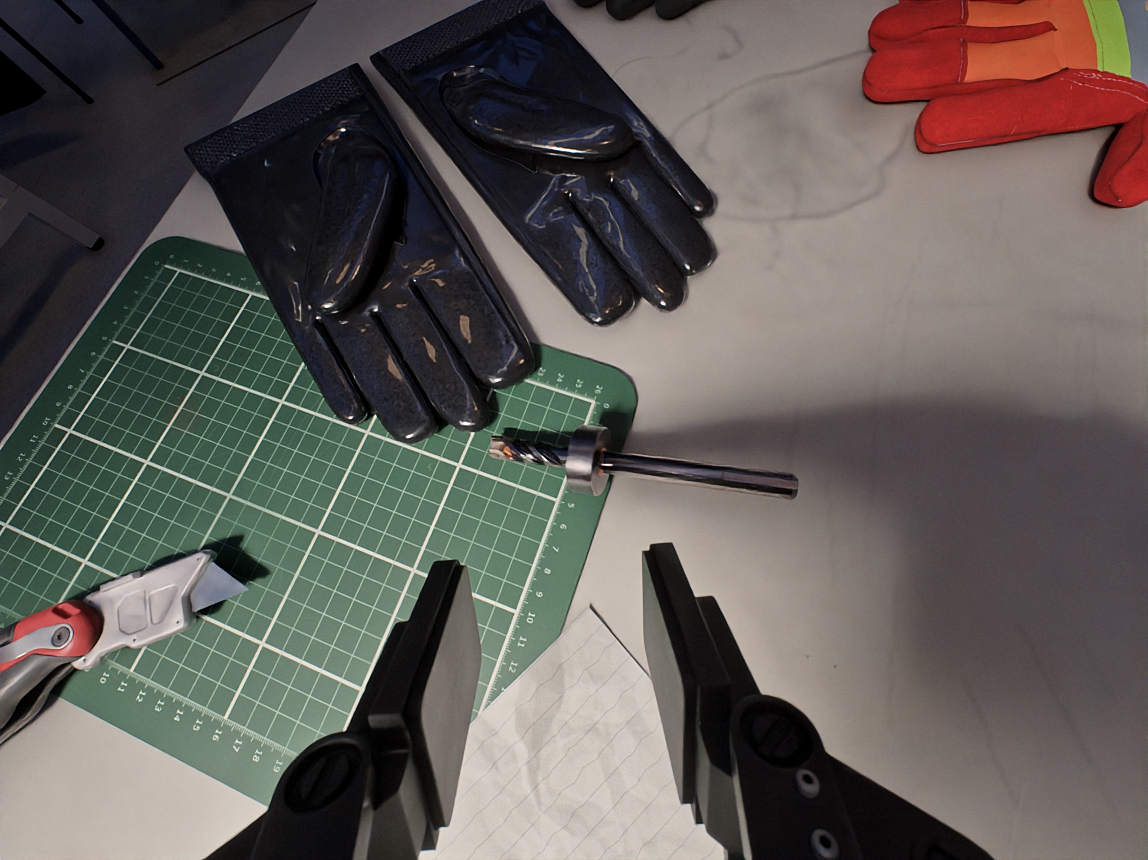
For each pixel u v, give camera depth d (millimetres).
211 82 1611
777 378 216
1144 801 161
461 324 220
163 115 1578
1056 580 184
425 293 228
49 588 206
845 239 236
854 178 246
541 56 271
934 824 56
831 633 183
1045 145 245
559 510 202
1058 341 213
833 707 176
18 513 218
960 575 186
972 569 187
